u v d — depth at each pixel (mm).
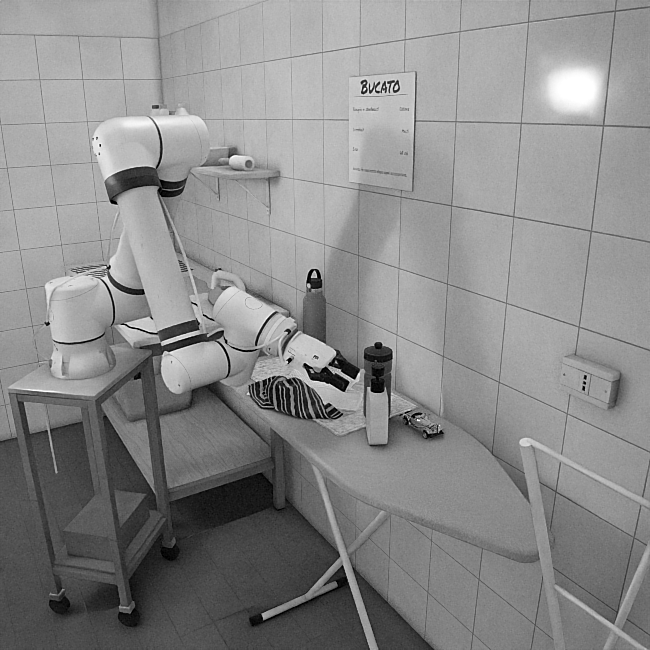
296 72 2020
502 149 1351
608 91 1112
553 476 1395
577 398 1301
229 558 2364
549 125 1236
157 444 2178
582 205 1206
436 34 1454
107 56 2983
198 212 3020
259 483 2851
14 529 2520
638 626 1260
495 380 1501
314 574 2279
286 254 2311
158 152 1497
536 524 710
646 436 1174
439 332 1648
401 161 1646
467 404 1604
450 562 1787
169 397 2952
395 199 1704
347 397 1669
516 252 1372
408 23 1528
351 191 1877
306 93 1991
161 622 2055
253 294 2585
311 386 1715
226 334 1519
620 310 1176
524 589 1540
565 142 1211
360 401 1650
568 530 1384
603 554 1310
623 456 1227
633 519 1230
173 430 2819
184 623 2052
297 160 2118
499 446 1529
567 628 1435
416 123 1573
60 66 2885
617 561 1281
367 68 1701
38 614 2079
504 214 1382
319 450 1432
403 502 1237
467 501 1237
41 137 2929
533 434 1426
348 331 2037
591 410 1275
